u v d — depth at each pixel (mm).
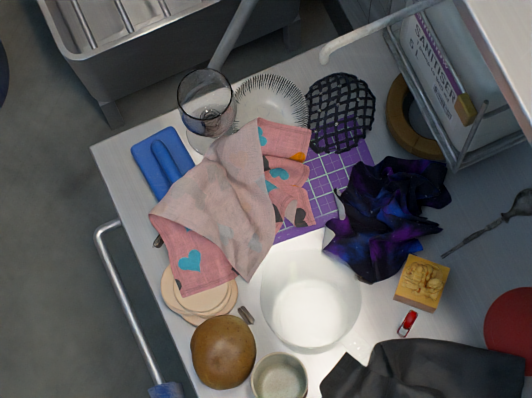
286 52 2564
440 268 1478
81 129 2538
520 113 821
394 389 1443
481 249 1527
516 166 1552
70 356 2419
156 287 1531
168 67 2331
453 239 1532
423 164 1539
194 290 1470
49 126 2543
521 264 1520
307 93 1574
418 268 1438
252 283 1527
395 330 1505
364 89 1564
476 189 1547
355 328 1508
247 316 1503
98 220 2487
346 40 1147
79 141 2532
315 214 1544
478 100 1260
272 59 2561
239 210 1508
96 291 2450
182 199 1460
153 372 1552
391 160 1530
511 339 1457
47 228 2487
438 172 1520
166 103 2546
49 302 2448
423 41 1359
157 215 1484
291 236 1538
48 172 2517
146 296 2443
